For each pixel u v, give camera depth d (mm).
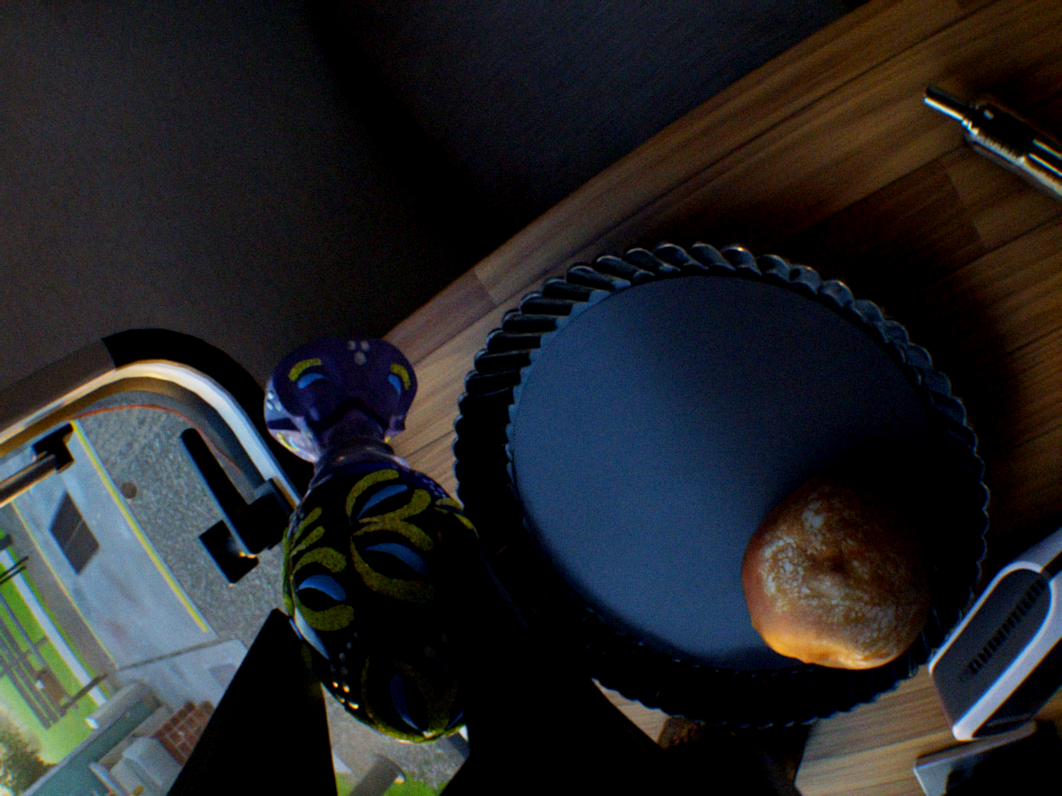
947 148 223
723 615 371
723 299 298
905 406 276
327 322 489
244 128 494
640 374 334
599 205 308
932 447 276
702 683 392
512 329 328
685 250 267
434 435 417
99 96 396
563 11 453
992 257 231
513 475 400
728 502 340
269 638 123
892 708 343
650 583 386
